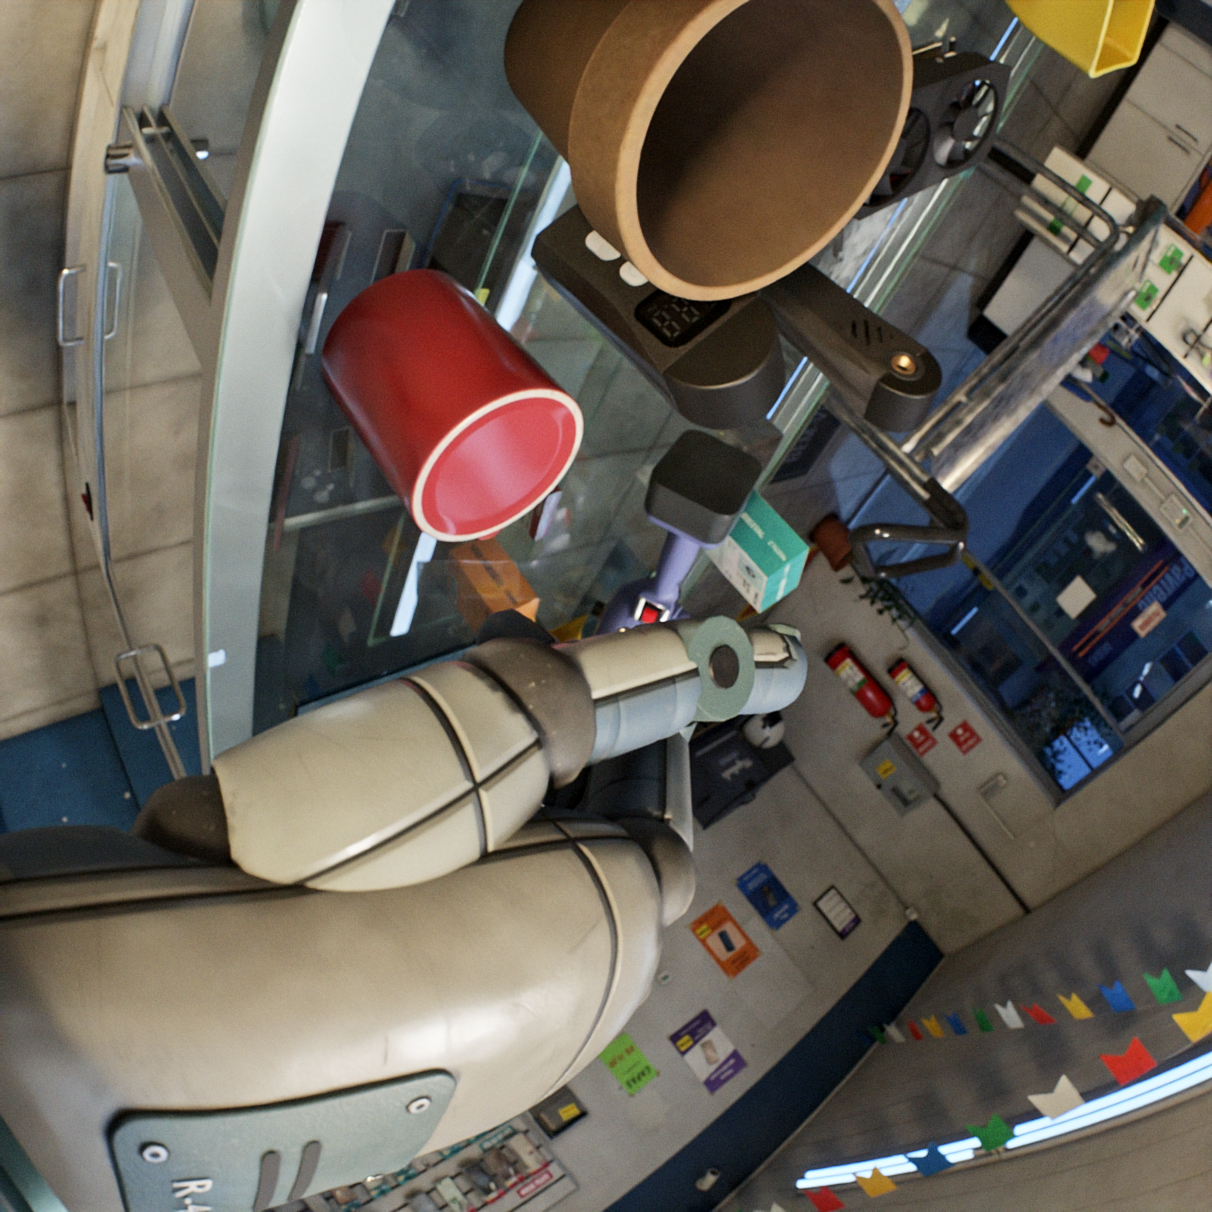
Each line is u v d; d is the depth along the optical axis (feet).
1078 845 12.620
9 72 1.917
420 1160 9.118
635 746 0.375
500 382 0.918
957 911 15.030
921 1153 7.283
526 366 0.961
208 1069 0.173
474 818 0.267
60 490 3.967
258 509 1.246
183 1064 0.169
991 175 7.844
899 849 15.892
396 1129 0.227
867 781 16.161
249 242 0.850
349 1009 0.208
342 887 0.230
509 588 2.949
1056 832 12.955
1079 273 3.875
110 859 0.194
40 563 4.221
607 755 0.366
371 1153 0.227
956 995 12.619
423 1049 0.225
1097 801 12.191
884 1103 10.187
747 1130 11.290
